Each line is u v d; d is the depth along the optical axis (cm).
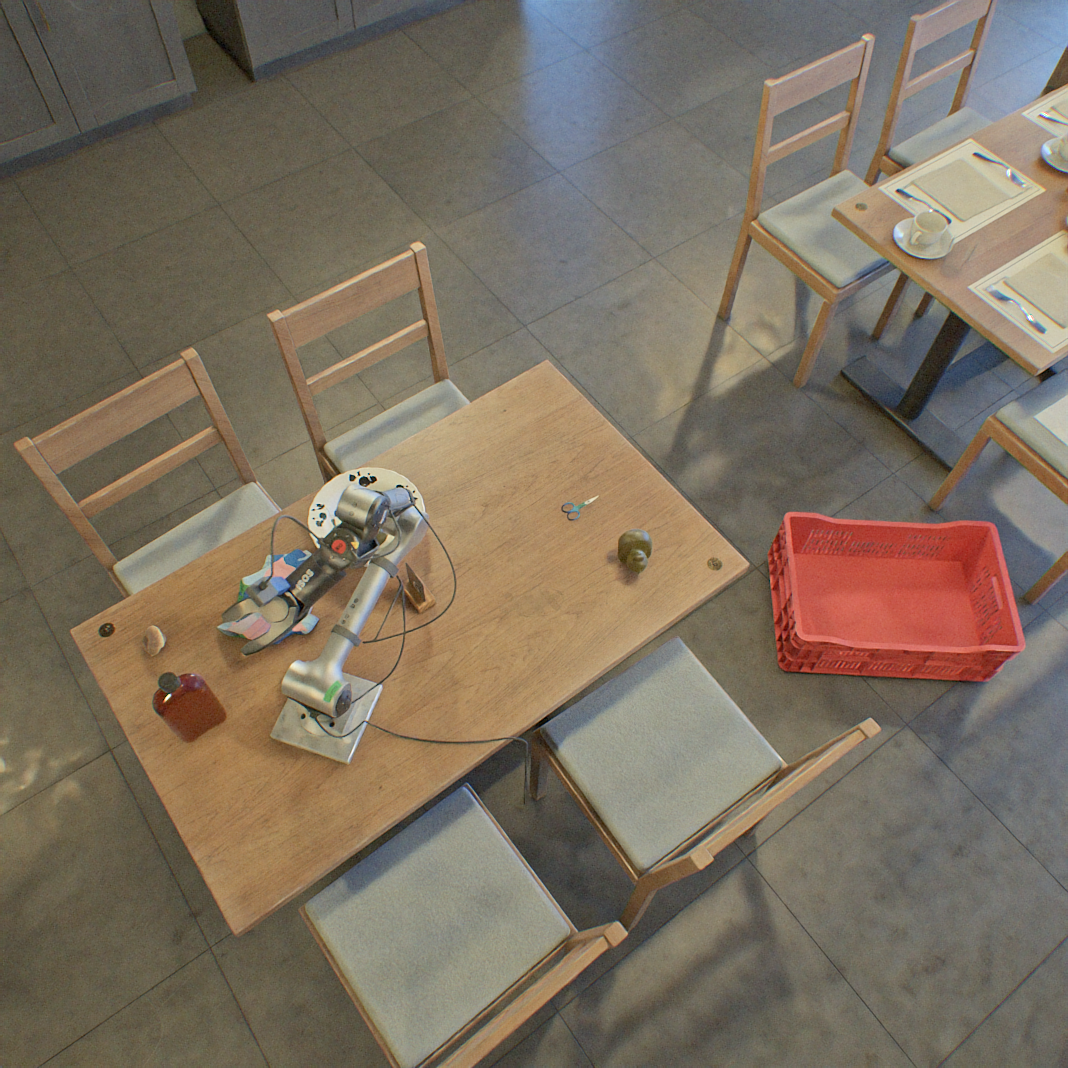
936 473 298.3
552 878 232.6
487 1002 176.7
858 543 284.4
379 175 370.3
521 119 389.8
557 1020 216.3
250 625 180.8
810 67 266.1
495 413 213.8
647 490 203.2
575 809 241.6
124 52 355.4
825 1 438.8
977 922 228.5
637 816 194.6
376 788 168.8
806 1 438.6
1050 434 248.1
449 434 210.5
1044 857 236.7
